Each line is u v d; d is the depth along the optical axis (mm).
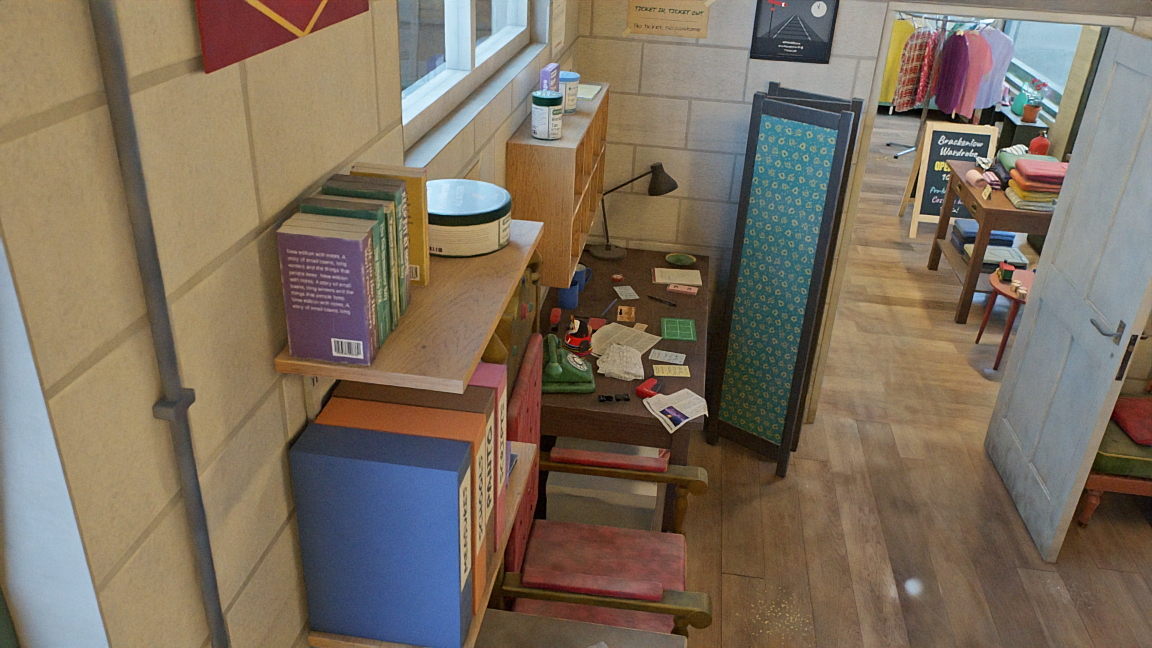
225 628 1182
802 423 4594
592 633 2368
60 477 825
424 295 1392
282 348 1260
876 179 8386
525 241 1609
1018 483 4050
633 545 2945
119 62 803
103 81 811
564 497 3301
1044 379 3916
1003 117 9193
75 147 794
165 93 919
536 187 2650
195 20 957
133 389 918
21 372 775
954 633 3360
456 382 1173
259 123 1121
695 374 3202
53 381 797
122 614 942
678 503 2969
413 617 1393
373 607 1396
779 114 3576
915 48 8434
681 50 3854
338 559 1360
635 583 2423
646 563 2872
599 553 2903
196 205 998
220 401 1100
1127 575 3693
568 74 2887
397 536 1323
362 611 1403
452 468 1261
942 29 8655
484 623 2380
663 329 3494
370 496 1296
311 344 1189
